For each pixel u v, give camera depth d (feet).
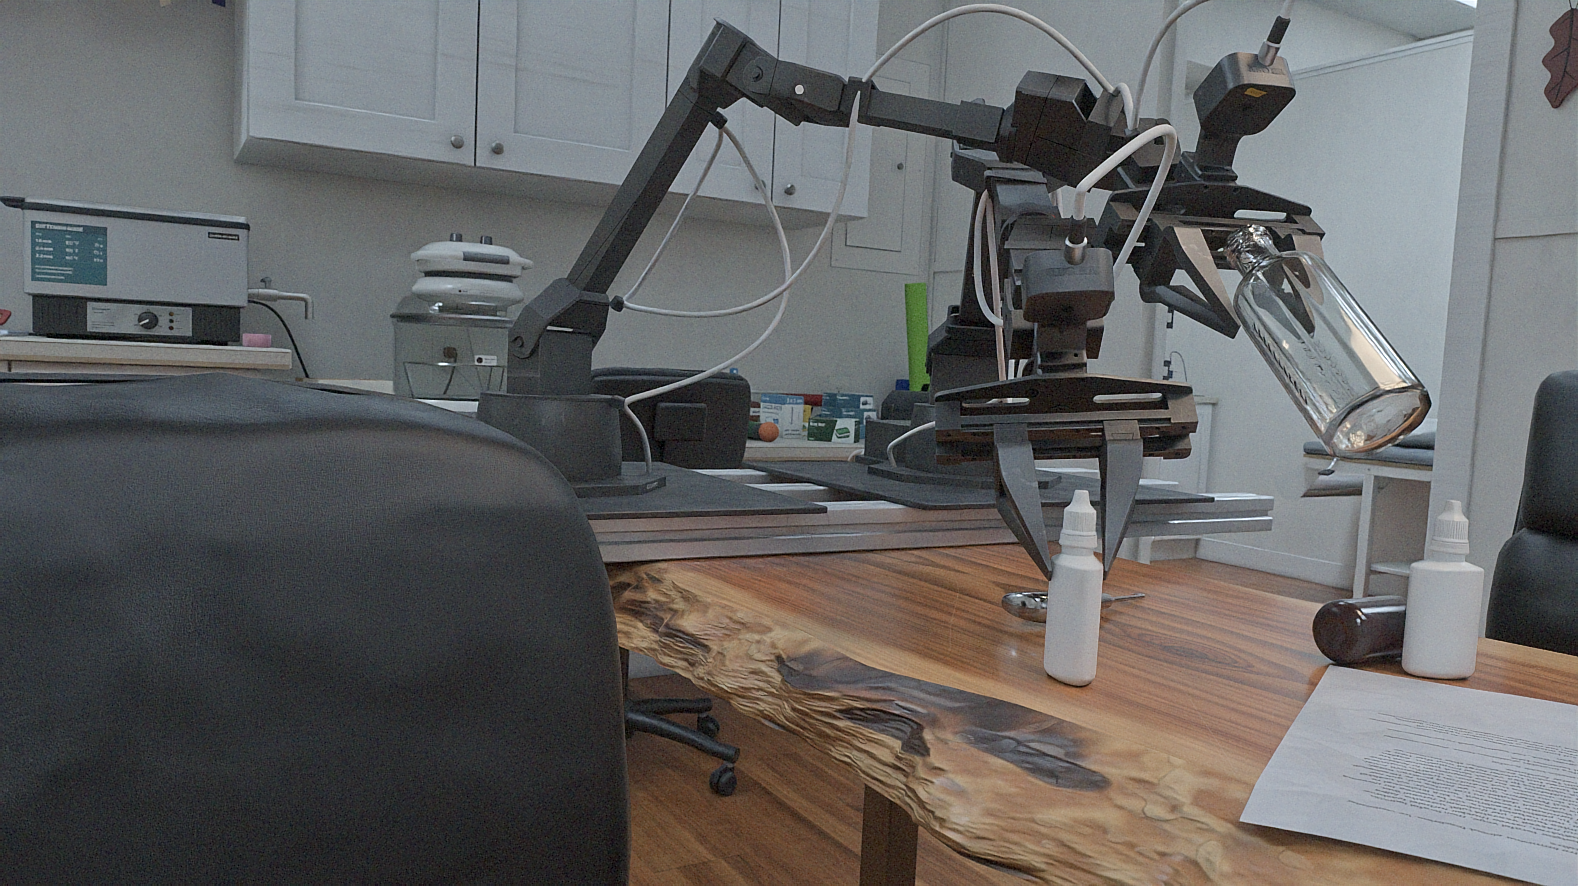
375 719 1.475
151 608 1.314
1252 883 1.357
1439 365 15.753
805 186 9.461
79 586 1.265
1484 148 6.894
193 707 1.329
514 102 8.160
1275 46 2.202
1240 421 18.602
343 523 1.493
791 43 9.265
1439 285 15.755
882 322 11.569
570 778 1.644
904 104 2.811
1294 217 2.431
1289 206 2.422
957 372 4.009
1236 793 1.497
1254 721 1.796
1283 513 17.900
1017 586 2.845
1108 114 2.622
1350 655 2.157
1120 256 2.201
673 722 7.943
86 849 1.233
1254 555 18.312
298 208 8.630
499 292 8.012
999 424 2.115
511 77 8.106
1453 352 7.055
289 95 7.370
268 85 7.301
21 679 1.211
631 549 2.913
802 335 11.084
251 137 7.341
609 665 1.713
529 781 1.606
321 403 1.549
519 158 8.190
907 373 11.796
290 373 8.709
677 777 8.026
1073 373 2.099
